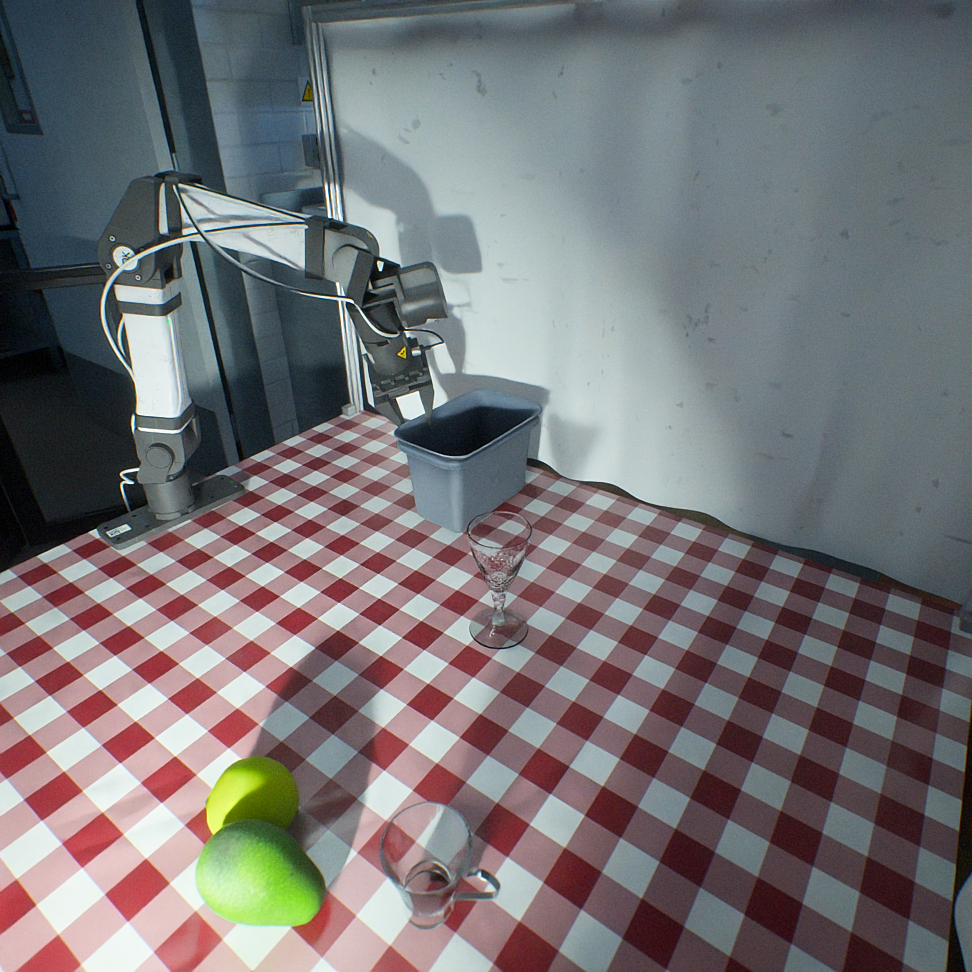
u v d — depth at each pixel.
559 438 1.046
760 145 0.727
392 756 0.615
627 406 0.967
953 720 0.651
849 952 0.475
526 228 0.941
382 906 0.501
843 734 0.637
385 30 0.941
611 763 0.609
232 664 0.714
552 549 0.896
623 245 0.869
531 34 0.823
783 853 0.537
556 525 0.946
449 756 0.615
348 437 1.189
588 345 0.946
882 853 0.537
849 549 0.866
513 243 0.964
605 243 0.874
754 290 0.794
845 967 0.467
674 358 0.882
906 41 0.622
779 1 0.664
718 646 0.738
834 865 0.528
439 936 0.483
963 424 0.721
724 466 0.919
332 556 0.882
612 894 0.509
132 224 0.727
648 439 0.953
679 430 0.927
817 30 0.652
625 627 0.765
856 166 0.681
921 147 0.651
